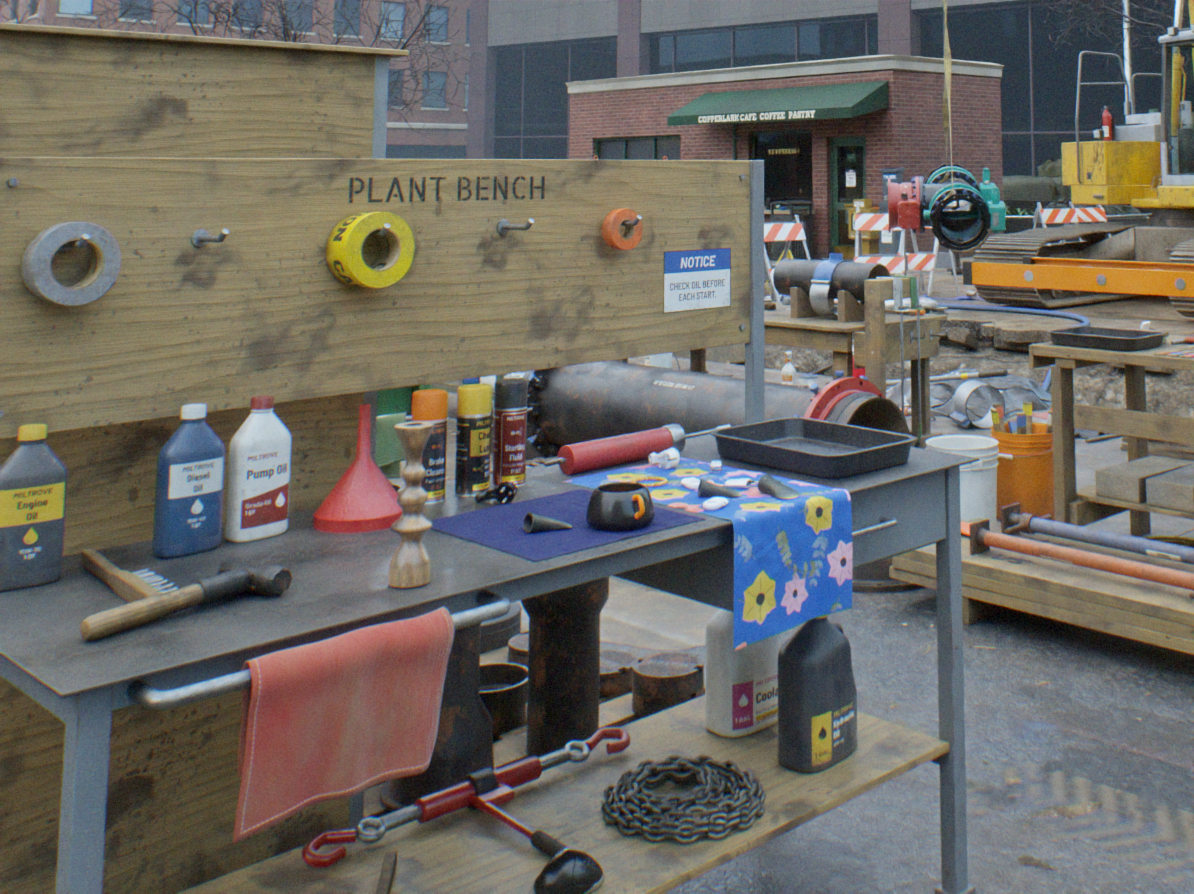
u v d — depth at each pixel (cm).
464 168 279.1
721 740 284.1
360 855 236.9
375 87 287.6
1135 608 406.2
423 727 188.5
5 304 216.6
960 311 1475.6
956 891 278.4
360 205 261.9
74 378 222.8
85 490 239.6
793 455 278.3
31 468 205.7
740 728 285.5
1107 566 424.0
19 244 218.8
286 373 248.4
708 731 288.8
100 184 228.4
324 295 255.0
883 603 470.3
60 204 223.7
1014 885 283.1
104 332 226.8
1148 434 499.3
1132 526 557.4
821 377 999.5
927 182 1499.8
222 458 226.6
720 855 236.1
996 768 338.8
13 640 180.4
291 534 233.3
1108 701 381.3
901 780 332.6
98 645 178.2
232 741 253.7
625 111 2817.6
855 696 279.6
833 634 277.6
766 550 244.1
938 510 286.1
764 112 2406.2
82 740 165.3
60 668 169.9
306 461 268.8
